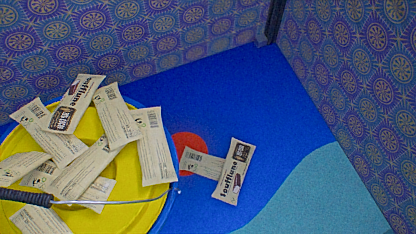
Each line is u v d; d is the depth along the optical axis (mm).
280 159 950
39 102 727
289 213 889
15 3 695
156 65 1027
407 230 820
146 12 846
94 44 866
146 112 726
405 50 642
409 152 724
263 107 1017
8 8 698
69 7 751
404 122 707
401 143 737
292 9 954
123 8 809
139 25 872
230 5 939
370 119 805
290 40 1023
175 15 891
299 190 915
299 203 900
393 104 719
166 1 842
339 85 873
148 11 846
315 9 856
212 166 919
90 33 832
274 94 1036
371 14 689
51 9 738
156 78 1053
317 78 958
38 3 715
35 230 613
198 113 1006
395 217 846
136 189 666
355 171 939
